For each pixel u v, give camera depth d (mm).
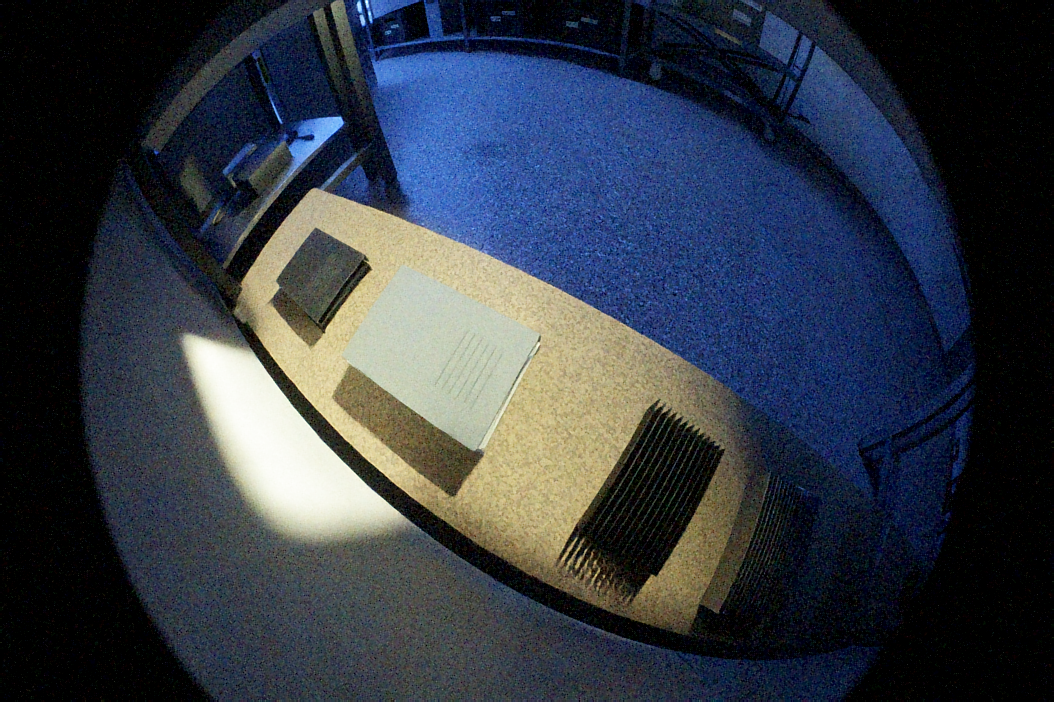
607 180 867
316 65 752
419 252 542
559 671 199
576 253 771
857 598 218
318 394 458
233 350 404
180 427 121
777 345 675
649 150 934
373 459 423
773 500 329
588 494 403
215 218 619
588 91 1107
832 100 630
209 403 199
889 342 659
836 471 368
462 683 132
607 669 227
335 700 57
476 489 409
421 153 954
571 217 813
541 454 423
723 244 786
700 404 436
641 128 990
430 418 388
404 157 954
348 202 611
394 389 402
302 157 638
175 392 139
